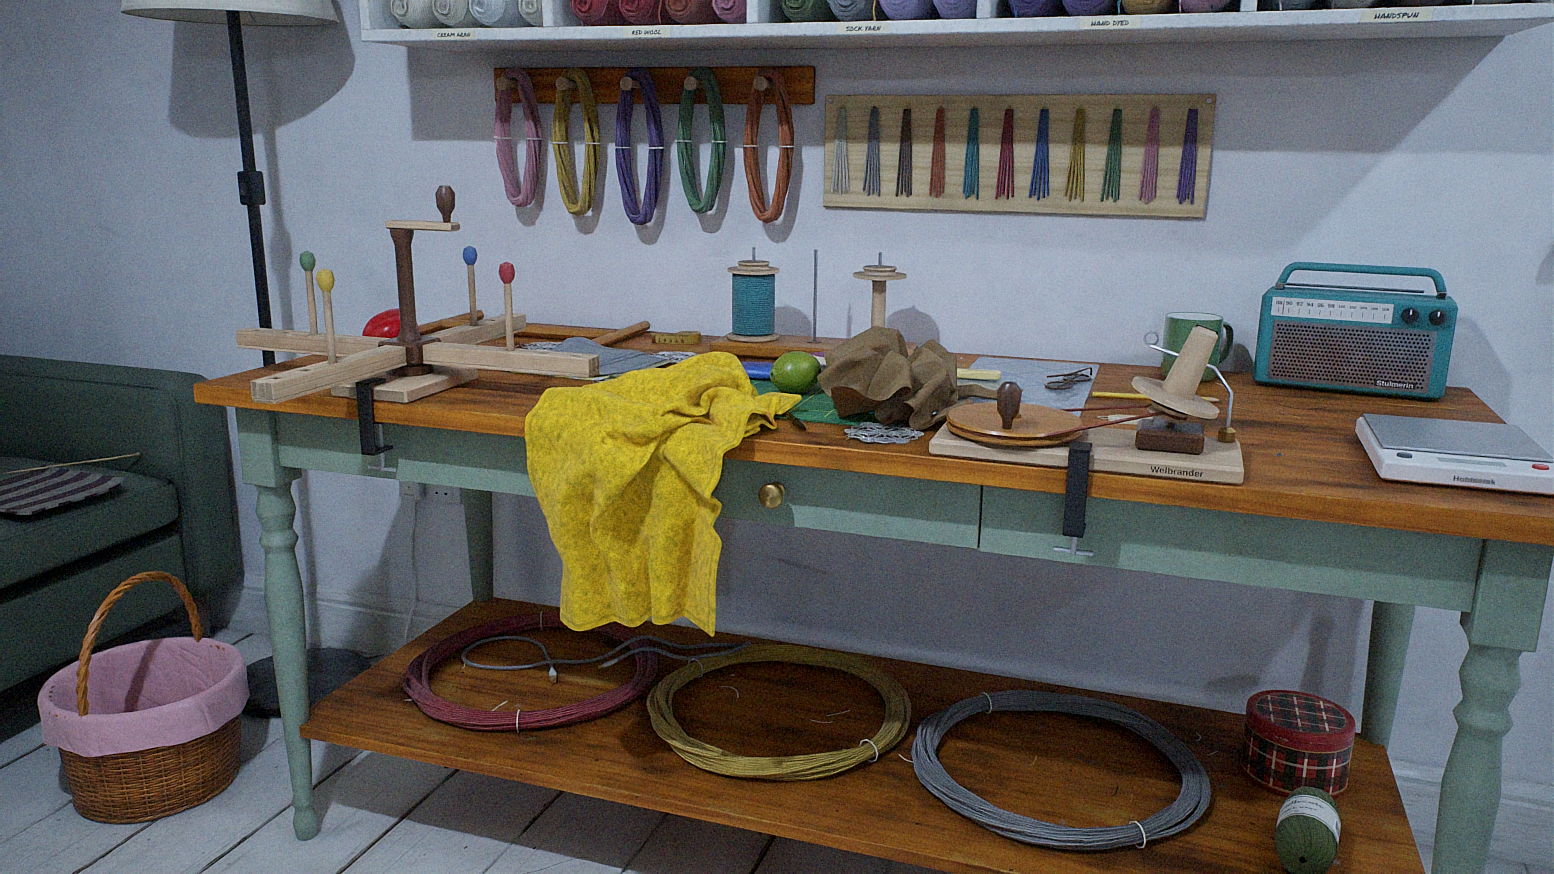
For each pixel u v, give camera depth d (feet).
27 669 6.873
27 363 8.152
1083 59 5.916
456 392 5.331
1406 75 5.484
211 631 8.629
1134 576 6.440
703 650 6.846
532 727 5.897
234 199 7.829
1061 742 5.866
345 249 7.635
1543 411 5.621
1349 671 6.187
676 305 6.960
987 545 4.534
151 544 7.637
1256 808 5.324
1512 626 3.957
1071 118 5.961
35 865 5.939
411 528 7.988
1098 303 6.166
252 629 8.599
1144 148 5.882
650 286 6.987
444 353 5.285
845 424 4.812
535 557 7.711
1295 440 4.644
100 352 8.529
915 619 6.926
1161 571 4.338
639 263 6.975
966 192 6.201
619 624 6.978
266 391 4.542
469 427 5.005
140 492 7.423
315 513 8.231
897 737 5.804
